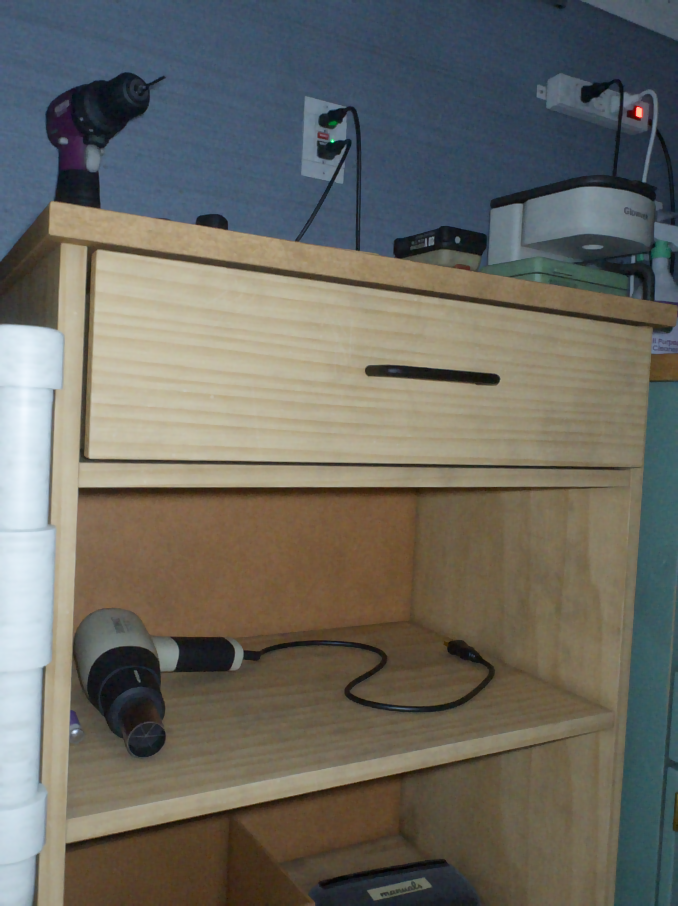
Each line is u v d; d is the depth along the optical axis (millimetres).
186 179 1078
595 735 928
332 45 1172
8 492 397
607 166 1459
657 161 1523
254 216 1129
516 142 1352
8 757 403
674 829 901
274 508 1137
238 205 1116
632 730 954
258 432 648
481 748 810
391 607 1246
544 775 998
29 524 401
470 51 1294
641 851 938
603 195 1089
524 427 787
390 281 695
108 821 626
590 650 938
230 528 1106
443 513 1194
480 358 755
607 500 921
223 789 673
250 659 991
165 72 1055
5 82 962
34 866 418
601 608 925
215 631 1104
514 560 1056
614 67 1453
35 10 973
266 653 1054
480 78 1307
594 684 931
